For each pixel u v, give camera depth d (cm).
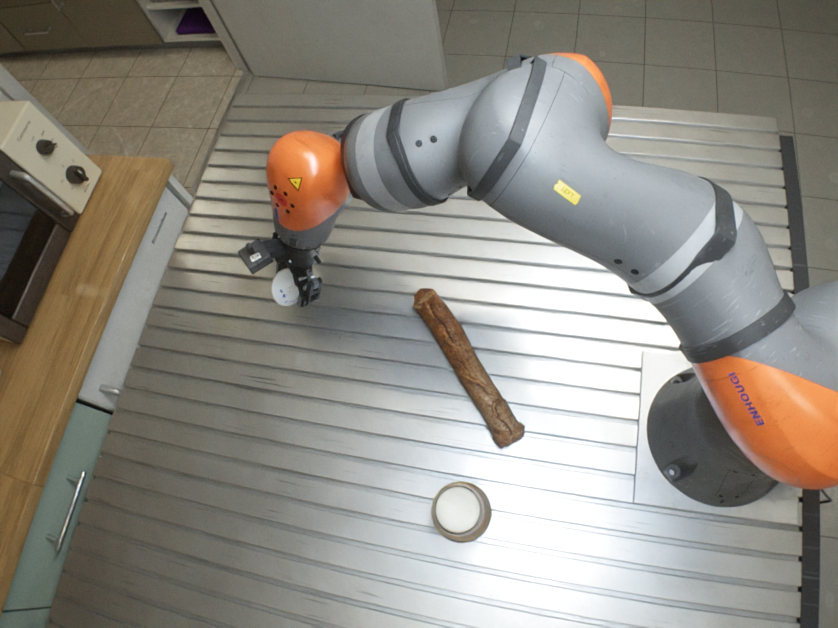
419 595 88.5
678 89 219.0
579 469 93.3
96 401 118.3
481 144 51.1
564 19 244.1
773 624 77.9
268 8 218.0
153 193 123.2
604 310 102.3
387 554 91.9
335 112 132.4
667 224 51.0
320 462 99.9
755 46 221.8
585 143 50.0
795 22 223.9
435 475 96.9
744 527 84.2
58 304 115.0
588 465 92.2
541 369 100.0
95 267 117.1
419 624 86.8
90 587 97.2
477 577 88.2
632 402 95.0
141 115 265.4
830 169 194.2
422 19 203.3
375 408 103.1
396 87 243.4
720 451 72.8
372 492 96.4
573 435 94.5
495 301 106.6
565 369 99.3
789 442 50.4
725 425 57.1
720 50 223.7
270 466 101.2
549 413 96.7
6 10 264.1
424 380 102.8
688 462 83.2
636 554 85.5
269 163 78.8
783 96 209.9
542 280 106.7
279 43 235.6
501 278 108.3
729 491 80.1
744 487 78.3
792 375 49.5
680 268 52.1
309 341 109.7
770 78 214.3
